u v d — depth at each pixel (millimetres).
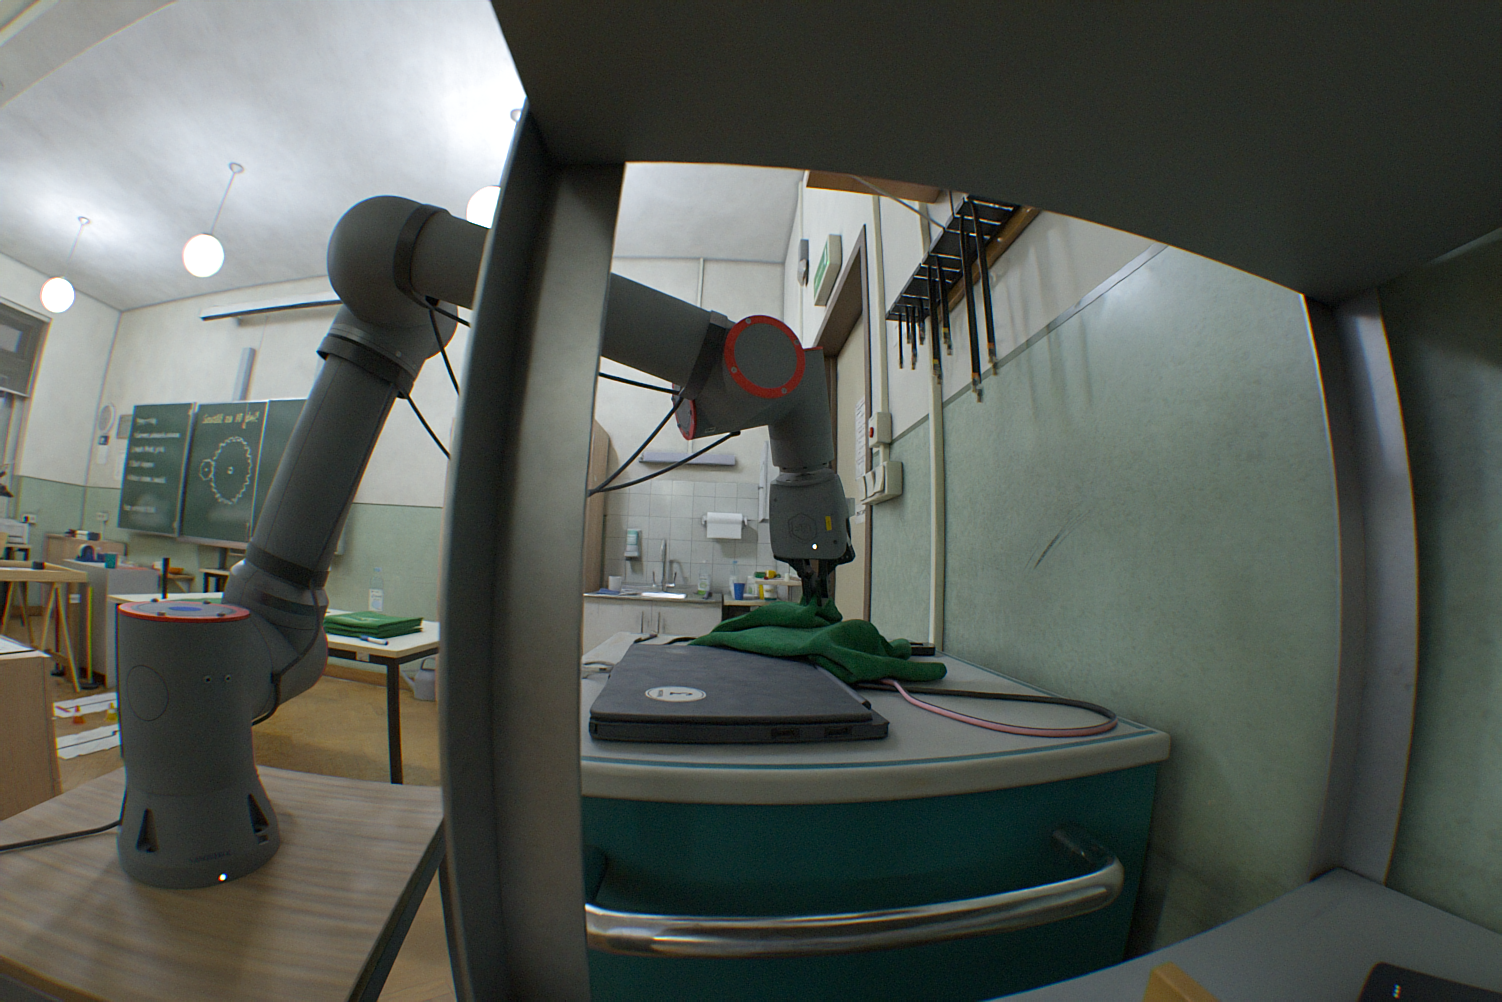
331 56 1686
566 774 162
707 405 543
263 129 1992
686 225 3419
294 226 2928
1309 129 112
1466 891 101
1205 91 115
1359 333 194
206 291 3529
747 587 3482
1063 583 545
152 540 3281
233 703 308
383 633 1629
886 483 1133
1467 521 142
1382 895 133
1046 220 567
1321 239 162
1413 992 69
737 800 303
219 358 3523
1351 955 111
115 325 3429
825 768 316
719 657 596
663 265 3837
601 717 349
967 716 407
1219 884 269
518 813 159
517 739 162
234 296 3597
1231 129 126
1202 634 340
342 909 277
